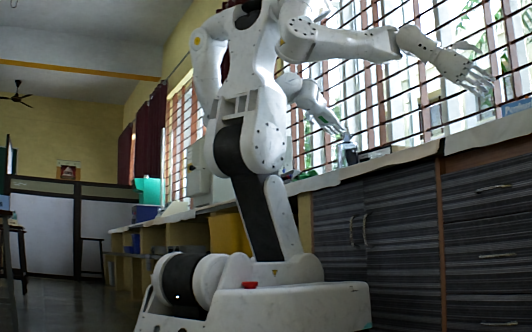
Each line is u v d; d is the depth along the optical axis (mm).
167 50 8278
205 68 1936
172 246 4019
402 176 1699
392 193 1734
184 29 7432
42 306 3692
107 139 11535
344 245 1948
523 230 1240
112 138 11590
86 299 4672
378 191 1803
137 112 9395
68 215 7514
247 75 1753
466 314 1359
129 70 8267
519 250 1240
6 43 7509
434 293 1487
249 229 1720
